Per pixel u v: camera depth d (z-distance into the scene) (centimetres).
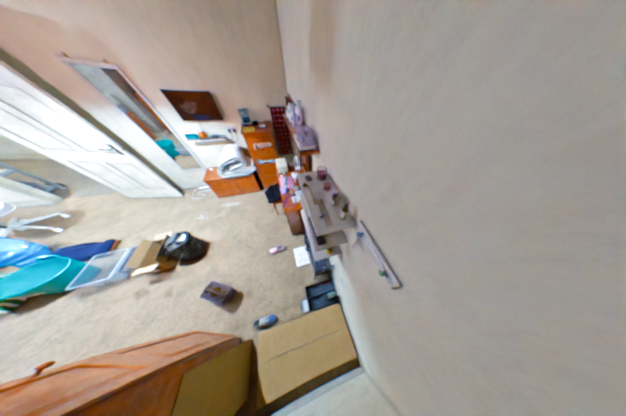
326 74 80.3
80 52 166.3
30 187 257.7
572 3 20.5
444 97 31.1
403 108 39.7
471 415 44.6
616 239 20.3
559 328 25.6
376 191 58.0
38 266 182.4
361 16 49.5
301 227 218.2
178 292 182.3
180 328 161.6
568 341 25.4
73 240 228.7
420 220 41.6
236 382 123.7
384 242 60.4
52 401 61.1
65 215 251.0
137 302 177.7
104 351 155.5
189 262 204.9
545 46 21.7
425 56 33.4
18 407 60.0
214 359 109.3
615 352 22.9
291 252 214.0
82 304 179.7
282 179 208.8
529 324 28.1
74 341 161.6
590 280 22.3
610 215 20.2
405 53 37.3
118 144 205.7
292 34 129.1
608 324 22.5
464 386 43.5
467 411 45.3
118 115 201.1
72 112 177.9
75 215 256.5
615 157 19.4
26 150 333.9
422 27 33.5
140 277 194.3
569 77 20.6
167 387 81.9
